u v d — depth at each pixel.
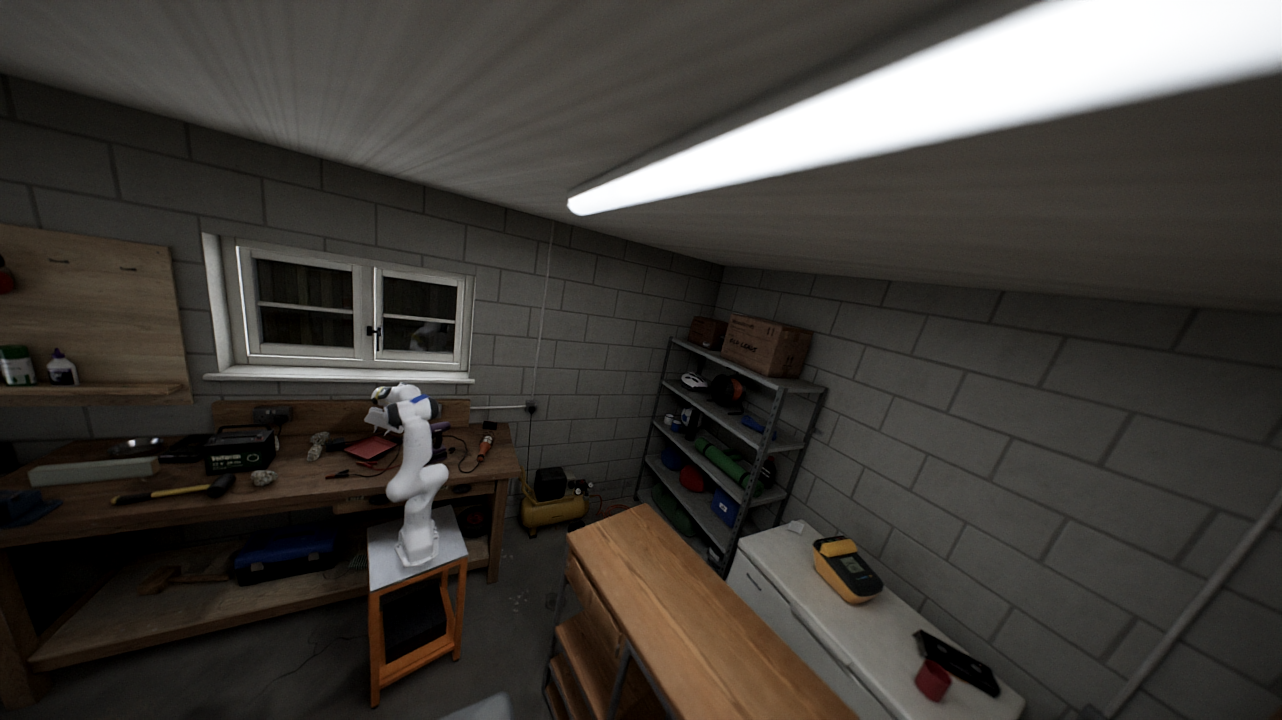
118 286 1.439
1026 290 1.341
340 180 1.669
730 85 0.425
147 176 1.398
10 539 1.176
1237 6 0.173
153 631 1.442
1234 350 1.012
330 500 1.605
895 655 1.345
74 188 1.326
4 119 1.216
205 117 1.230
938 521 1.599
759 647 1.138
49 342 1.401
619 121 0.588
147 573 1.649
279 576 1.735
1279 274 0.670
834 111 0.352
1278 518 0.947
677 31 0.353
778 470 2.384
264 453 1.558
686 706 0.937
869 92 0.321
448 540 1.614
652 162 0.676
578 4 0.344
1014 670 1.365
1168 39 0.193
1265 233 0.522
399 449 1.915
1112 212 0.554
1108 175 0.453
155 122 1.366
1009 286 1.330
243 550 1.674
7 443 1.406
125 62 0.805
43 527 1.153
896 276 1.645
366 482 1.627
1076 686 1.231
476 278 2.086
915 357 1.711
